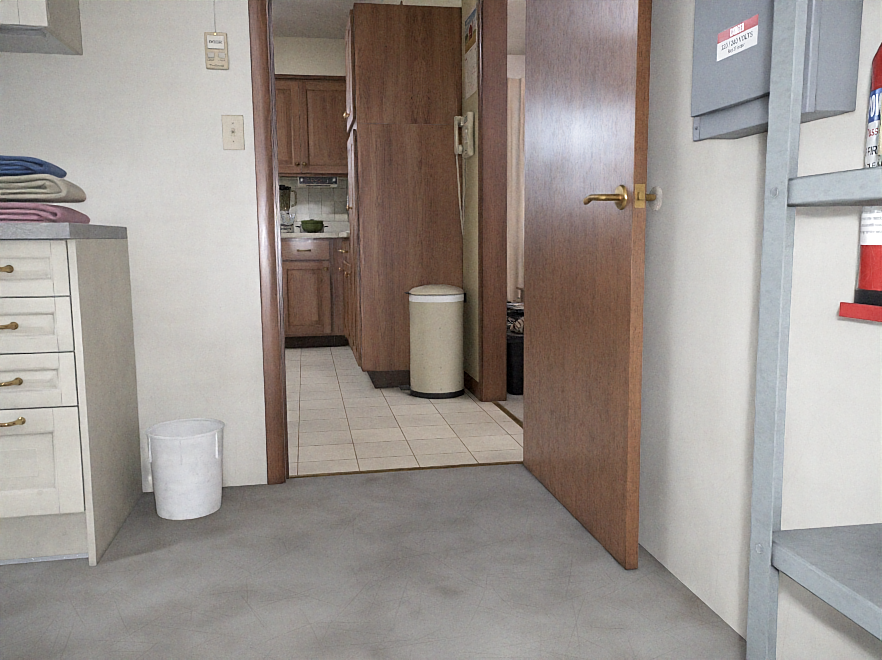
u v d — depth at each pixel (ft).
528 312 8.833
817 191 2.343
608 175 6.412
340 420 11.774
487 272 12.726
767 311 2.585
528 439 8.997
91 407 6.592
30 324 6.300
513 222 21.810
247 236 8.397
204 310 8.411
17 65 7.805
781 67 2.477
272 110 8.389
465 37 13.429
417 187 13.952
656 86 6.358
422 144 13.874
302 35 19.228
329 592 6.060
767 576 2.639
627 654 5.133
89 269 6.663
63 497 6.508
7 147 7.878
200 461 7.640
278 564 6.592
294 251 19.087
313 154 19.828
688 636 5.359
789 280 2.630
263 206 8.347
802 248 4.568
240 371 8.560
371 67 13.554
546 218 8.075
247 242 8.405
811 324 4.508
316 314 19.375
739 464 5.304
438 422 11.580
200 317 8.413
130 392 8.036
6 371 6.329
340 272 19.417
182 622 5.625
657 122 6.357
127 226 8.168
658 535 6.576
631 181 5.970
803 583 2.472
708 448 5.705
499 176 12.566
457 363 13.337
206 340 8.454
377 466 9.378
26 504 6.463
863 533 2.693
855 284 4.144
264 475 8.749
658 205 6.339
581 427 7.231
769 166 2.552
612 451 6.509
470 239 13.603
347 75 14.785
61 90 7.901
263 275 8.436
